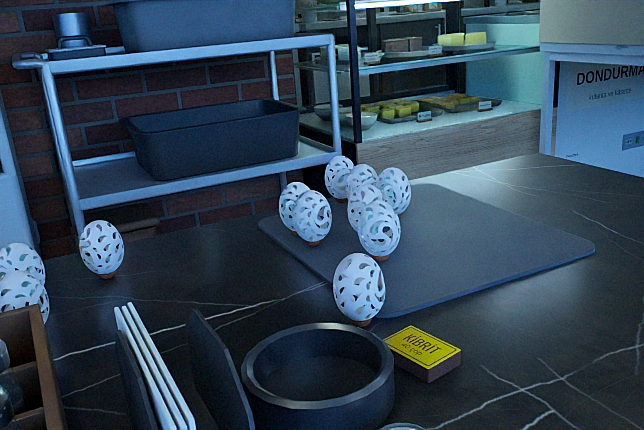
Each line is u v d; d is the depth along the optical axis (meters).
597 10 1.954
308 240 0.679
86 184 1.800
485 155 2.277
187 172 1.785
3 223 1.612
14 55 1.747
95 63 1.507
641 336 0.475
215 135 1.785
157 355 0.349
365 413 0.380
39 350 0.402
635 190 0.806
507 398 0.414
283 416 0.375
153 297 0.604
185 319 0.555
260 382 0.436
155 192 1.660
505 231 0.691
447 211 0.769
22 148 1.980
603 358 0.451
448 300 0.553
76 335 0.542
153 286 0.628
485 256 0.630
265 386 0.434
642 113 2.675
